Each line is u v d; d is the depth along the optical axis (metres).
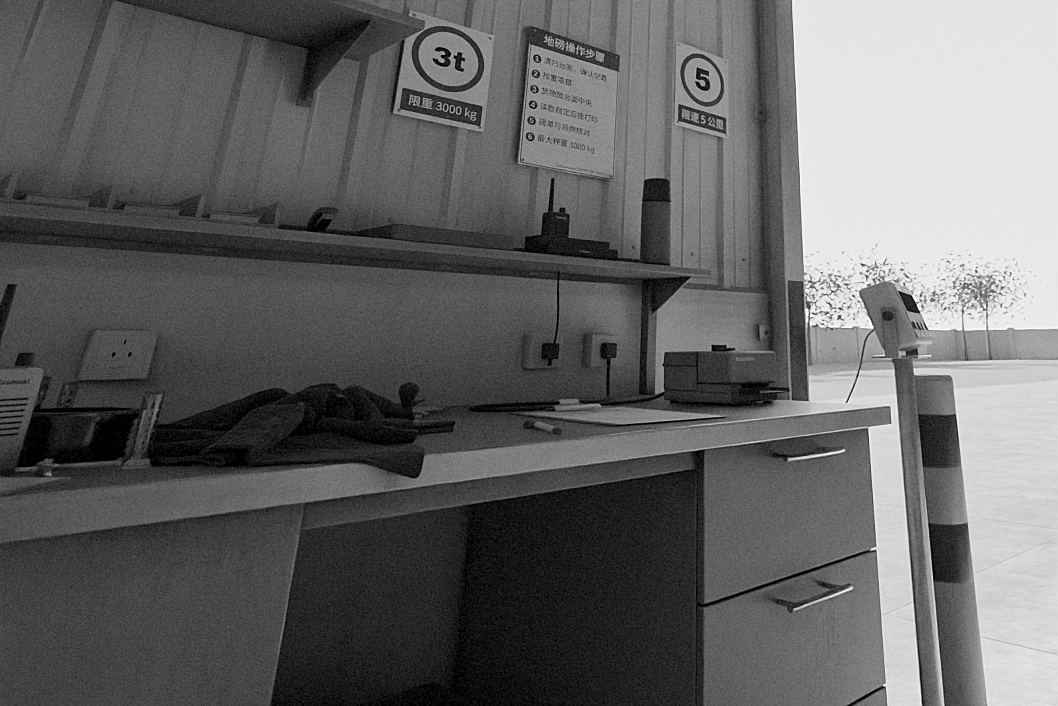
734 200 2.500
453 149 1.810
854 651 1.395
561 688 1.314
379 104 1.718
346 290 1.554
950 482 1.966
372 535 1.476
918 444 1.732
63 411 0.884
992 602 2.944
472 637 1.489
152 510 0.711
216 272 1.389
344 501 0.877
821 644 1.340
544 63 2.059
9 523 0.643
